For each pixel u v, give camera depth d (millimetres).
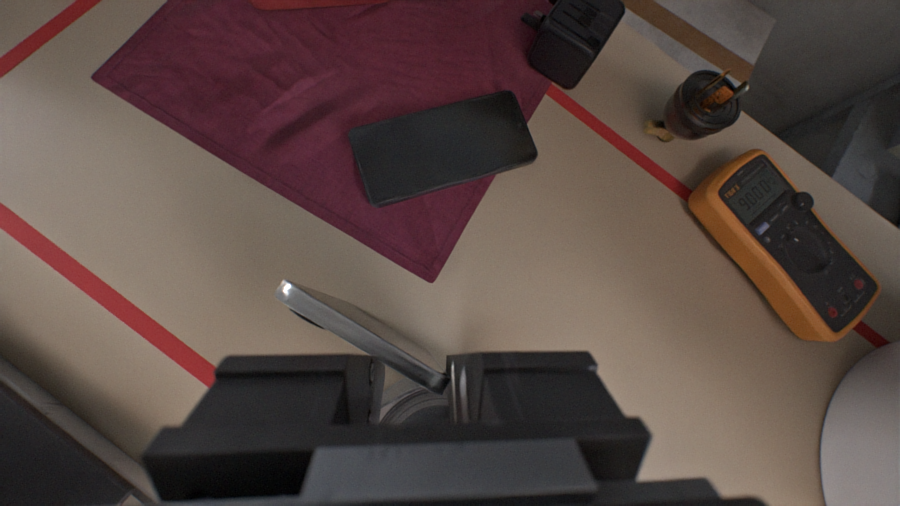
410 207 311
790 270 305
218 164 299
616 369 309
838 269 312
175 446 52
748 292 338
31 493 206
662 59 375
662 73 371
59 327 263
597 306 317
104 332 266
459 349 296
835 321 302
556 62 328
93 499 209
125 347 266
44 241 272
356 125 319
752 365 325
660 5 632
